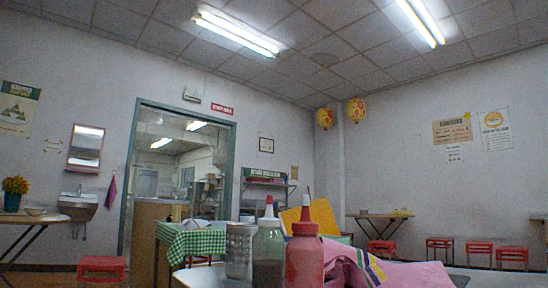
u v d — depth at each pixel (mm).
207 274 600
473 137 3194
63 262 2391
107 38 3052
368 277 525
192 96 3696
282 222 2951
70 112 2679
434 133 3624
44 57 2530
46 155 2456
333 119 4750
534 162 2575
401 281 464
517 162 2728
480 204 2989
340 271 513
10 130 2233
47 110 2513
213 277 578
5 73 2237
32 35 2449
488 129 3055
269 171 4509
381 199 4106
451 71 3542
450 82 3537
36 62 2468
